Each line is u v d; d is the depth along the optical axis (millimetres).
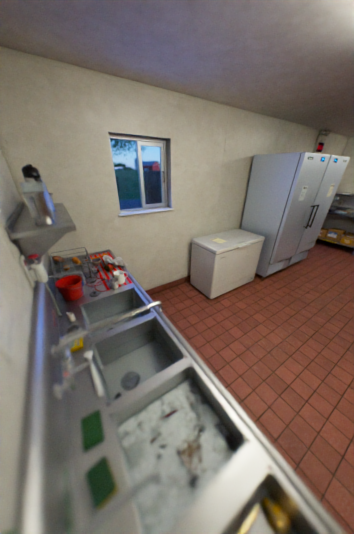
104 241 2135
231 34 1081
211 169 2538
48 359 711
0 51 1218
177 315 2492
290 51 1229
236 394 1625
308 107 2310
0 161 1251
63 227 1001
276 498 611
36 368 634
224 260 2515
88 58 1336
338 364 1886
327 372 1810
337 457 1273
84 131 1626
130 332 1145
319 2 869
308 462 1250
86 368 894
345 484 1164
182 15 952
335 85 1708
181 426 780
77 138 1620
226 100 2111
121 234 2214
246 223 3204
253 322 2393
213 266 2480
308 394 1629
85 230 1972
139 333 1194
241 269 2864
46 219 1005
